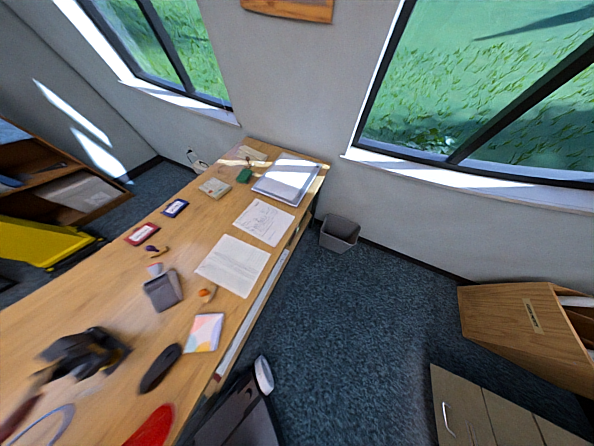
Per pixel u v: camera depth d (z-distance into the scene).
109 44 1.365
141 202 2.000
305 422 1.071
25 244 1.376
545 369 1.109
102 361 0.495
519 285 1.152
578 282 1.069
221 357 0.534
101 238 1.643
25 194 1.677
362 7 0.581
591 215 0.773
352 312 1.374
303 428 1.061
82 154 1.820
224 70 0.940
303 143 1.066
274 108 0.967
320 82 0.766
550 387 1.223
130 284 0.652
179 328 0.573
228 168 1.026
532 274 1.138
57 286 0.657
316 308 1.387
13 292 1.501
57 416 0.497
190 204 0.866
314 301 1.416
